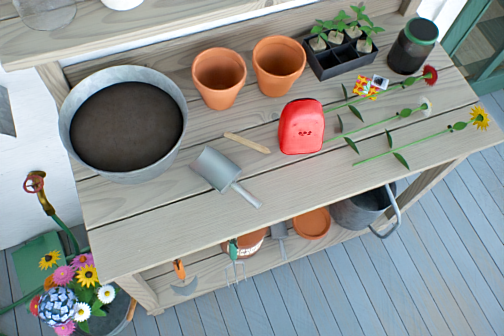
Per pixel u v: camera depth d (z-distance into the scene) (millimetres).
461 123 1060
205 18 778
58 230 1824
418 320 1747
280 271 1804
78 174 1017
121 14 761
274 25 1141
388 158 1075
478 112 1097
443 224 1926
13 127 971
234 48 1164
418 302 1777
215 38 1101
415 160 1076
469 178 2029
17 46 721
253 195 1016
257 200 973
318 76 1157
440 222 1929
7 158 1268
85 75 1048
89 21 751
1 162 1273
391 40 1237
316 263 1825
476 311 1772
